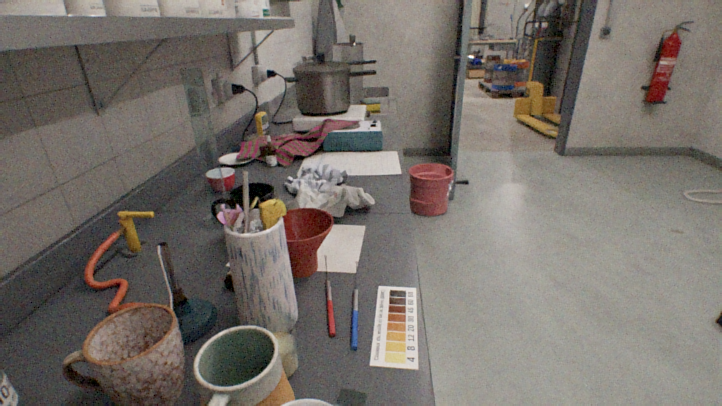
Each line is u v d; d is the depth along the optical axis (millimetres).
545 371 1526
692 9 3232
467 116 5540
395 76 3660
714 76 3446
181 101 1046
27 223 596
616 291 1952
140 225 834
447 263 2222
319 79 1403
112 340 429
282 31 2063
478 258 2259
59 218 655
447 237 2487
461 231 2552
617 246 2330
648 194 2985
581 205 2847
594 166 3570
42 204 622
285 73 2132
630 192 3028
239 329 401
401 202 901
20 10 414
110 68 774
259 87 1694
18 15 349
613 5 3264
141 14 606
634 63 3450
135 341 451
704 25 3276
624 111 3640
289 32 2213
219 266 683
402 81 3675
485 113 5681
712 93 3498
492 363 1569
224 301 596
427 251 2344
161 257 497
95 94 725
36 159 610
